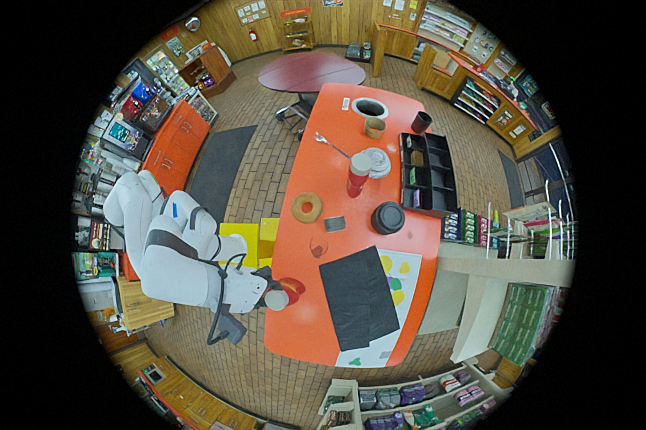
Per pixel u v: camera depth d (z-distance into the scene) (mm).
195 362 1195
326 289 483
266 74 886
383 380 1075
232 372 1178
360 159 359
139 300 688
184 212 301
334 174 549
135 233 137
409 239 499
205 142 1720
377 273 490
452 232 682
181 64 1100
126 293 523
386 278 485
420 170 507
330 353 453
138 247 139
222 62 1395
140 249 142
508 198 1254
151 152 787
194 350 1241
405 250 495
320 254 513
